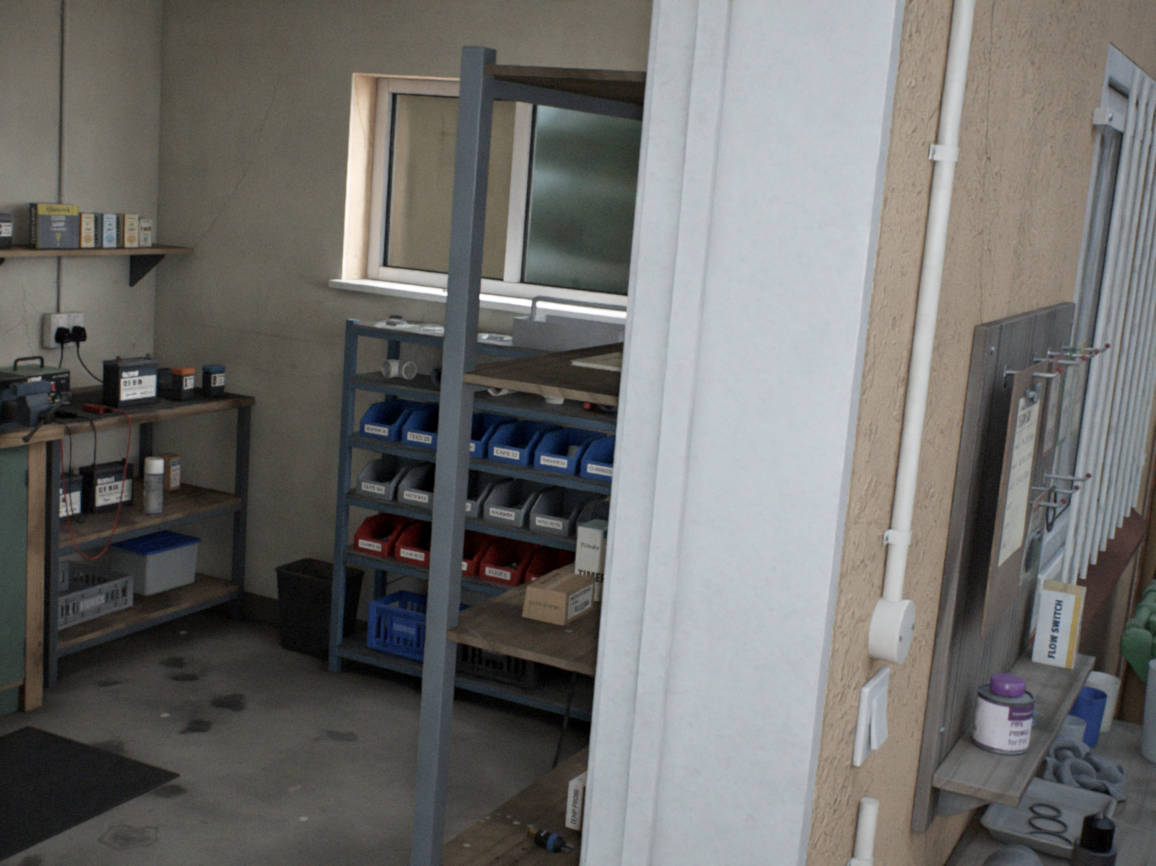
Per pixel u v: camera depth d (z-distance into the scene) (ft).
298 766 14.166
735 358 4.448
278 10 17.132
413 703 16.037
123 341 18.156
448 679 6.366
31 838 12.279
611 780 4.828
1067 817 7.523
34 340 16.889
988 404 5.878
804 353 4.348
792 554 4.444
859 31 4.156
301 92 17.131
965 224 5.301
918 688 5.803
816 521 4.396
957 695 6.244
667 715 4.705
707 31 4.317
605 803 4.849
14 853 12.004
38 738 14.279
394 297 16.906
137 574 18.352
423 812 6.456
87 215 16.800
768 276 4.368
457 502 6.204
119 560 18.677
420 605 17.282
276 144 17.385
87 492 16.722
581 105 6.857
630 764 4.743
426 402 16.888
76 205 16.546
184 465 18.654
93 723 14.797
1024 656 7.674
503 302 16.104
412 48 16.384
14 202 16.334
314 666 16.934
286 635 17.373
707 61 4.329
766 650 4.522
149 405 16.732
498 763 14.618
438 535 6.237
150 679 16.118
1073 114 7.008
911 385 4.849
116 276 17.885
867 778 5.244
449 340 6.091
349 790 13.725
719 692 4.612
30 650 14.865
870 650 4.964
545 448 15.518
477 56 5.865
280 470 17.969
